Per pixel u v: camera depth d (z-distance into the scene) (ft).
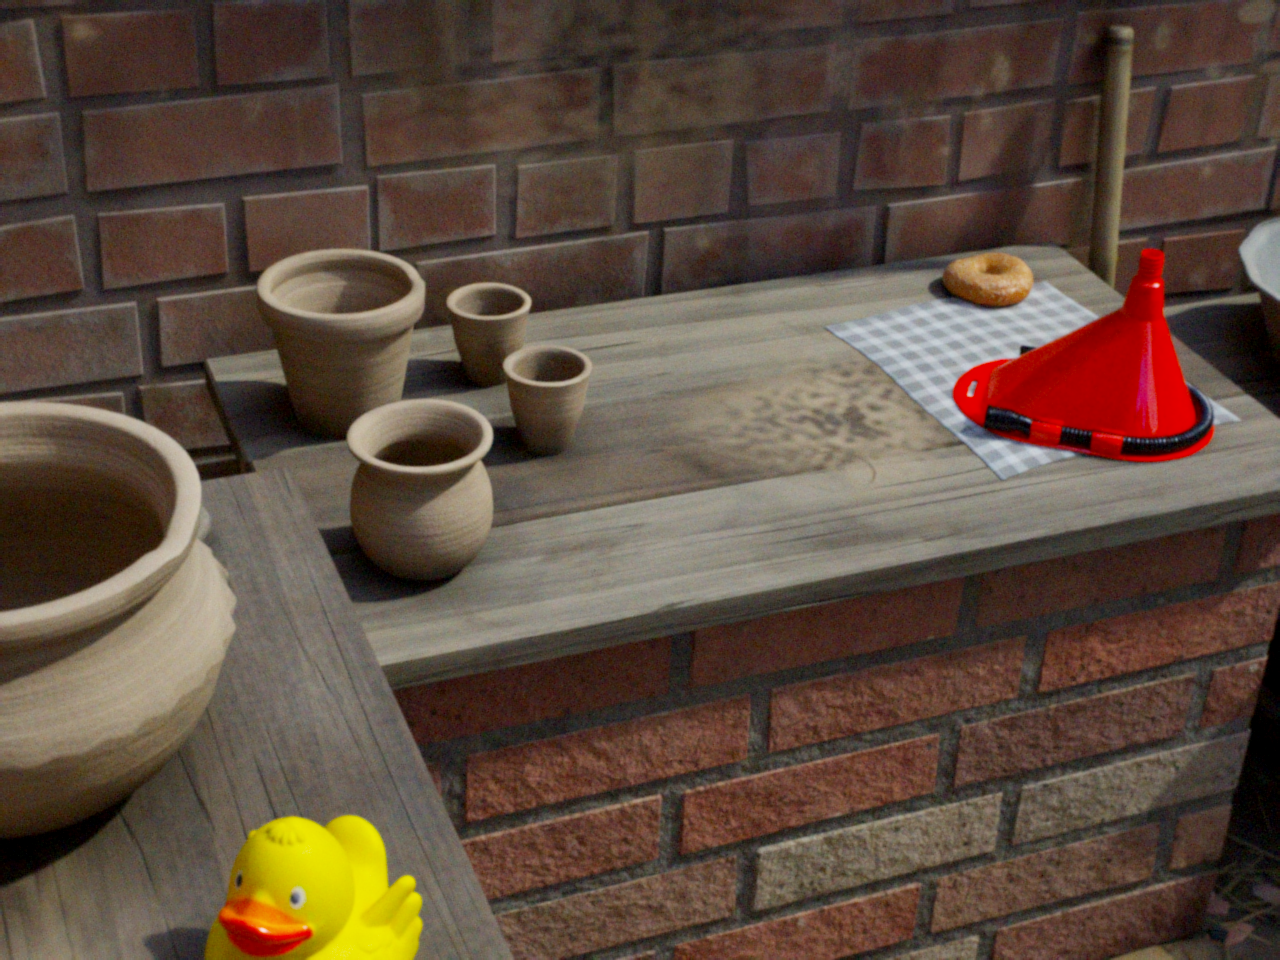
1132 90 7.006
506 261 6.425
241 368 6.084
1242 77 7.153
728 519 5.480
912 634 5.586
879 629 5.530
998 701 5.858
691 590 5.188
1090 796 6.216
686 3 6.210
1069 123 6.968
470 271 6.395
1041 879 6.330
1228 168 7.331
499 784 5.306
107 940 2.382
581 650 5.093
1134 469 5.789
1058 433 5.840
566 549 5.325
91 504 2.709
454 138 6.151
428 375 6.093
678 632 5.181
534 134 6.242
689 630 5.192
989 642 5.725
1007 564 5.494
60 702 2.315
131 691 2.364
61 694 2.316
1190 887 6.630
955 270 6.670
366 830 2.338
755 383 6.131
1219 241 7.492
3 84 5.575
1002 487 5.677
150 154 5.823
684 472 5.678
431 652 4.928
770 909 5.945
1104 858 6.394
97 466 2.619
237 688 2.796
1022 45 6.741
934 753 5.864
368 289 5.857
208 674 2.475
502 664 5.021
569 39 6.128
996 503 5.604
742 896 5.872
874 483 5.668
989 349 6.376
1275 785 7.464
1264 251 7.047
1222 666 6.150
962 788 5.991
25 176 5.725
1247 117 7.255
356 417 5.709
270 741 2.703
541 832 5.444
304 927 2.159
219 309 6.145
